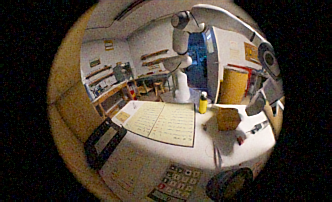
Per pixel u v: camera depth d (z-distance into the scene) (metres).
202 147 0.198
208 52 1.296
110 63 1.555
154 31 1.555
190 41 5.491
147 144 0.262
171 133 0.281
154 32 1.580
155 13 0.839
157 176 0.135
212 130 0.244
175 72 0.493
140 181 0.113
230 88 0.846
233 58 1.125
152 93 2.701
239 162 0.066
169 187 0.084
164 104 0.489
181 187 0.078
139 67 2.613
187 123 0.308
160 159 0.195
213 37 0.680
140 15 0.783
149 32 1.612
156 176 0.135
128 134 0.322
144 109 0.486
